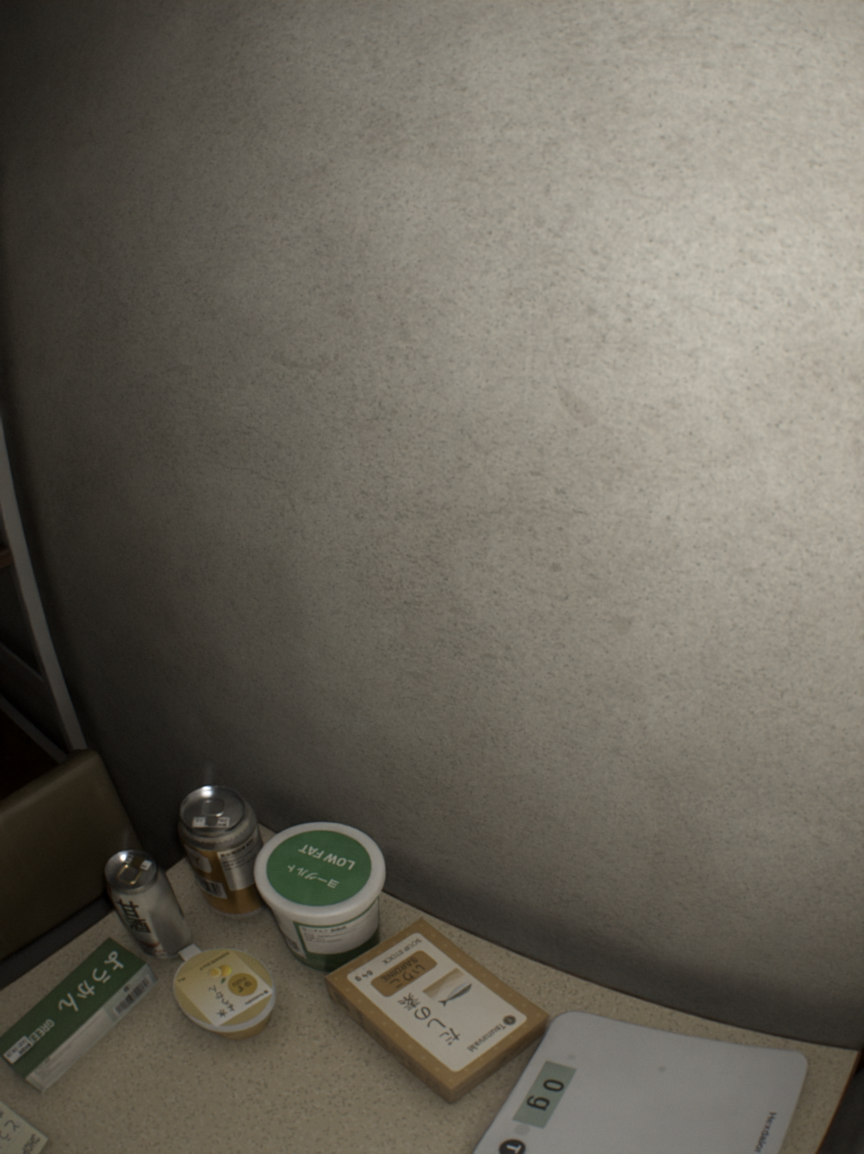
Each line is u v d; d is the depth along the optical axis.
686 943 0.520
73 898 0.659
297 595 0.622
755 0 0.262
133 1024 0.477
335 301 0.490
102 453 0.730
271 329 0.532
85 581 0.860
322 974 0.556
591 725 0.497
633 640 0.454
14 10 0.592
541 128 0.365
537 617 0.491
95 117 0.565
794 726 0.407
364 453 0.524
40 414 0.792
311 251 0.485
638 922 0.541
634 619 0.449
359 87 0.414
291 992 0.534
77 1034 0.430
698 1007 0.540
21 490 0.896
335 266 0.479
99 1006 0.460
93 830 0.686
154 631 0.794
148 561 0.747
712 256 0.343
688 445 0.390
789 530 0.372
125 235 0.592
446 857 0.646
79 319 0.677
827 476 0.349
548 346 0.417
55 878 0.641
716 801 0.458
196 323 0.576
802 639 0.387
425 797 0.628
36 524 0.899
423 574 0.533
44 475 0.835
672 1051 0.438
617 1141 0.362
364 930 0.541
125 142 0.553
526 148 0.375
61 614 0.950
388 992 0.497
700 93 0.307
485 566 0.500
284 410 0.553
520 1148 0.366
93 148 0.580
